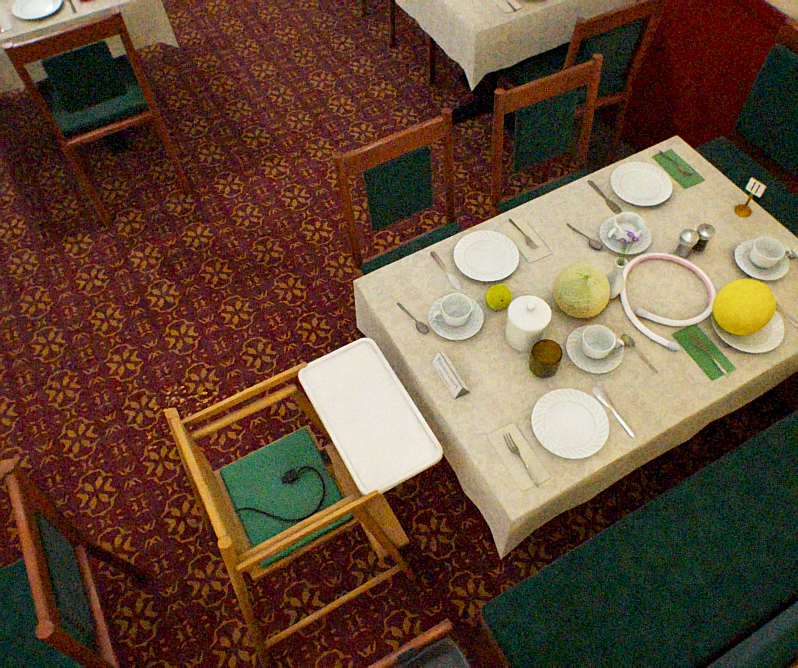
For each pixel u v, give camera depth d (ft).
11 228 10.090
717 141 8.615
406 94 11.647
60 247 9.872
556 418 5.499
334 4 13.161
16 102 11.683
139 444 8.151
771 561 5.770
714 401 5.602
